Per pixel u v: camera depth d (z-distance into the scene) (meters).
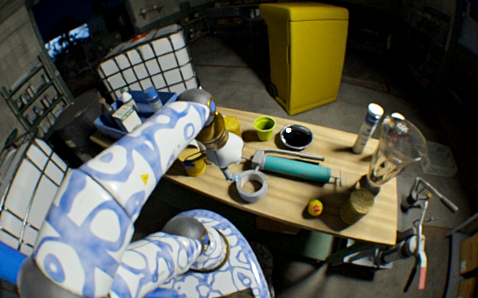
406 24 2.448
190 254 0.294
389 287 0.812
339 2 3.941
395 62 3.173
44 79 1.954
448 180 1.197
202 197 1.522
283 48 1.811
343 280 0.995
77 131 1.191
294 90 2.013
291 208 0.611
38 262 0.059
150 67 1.970
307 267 1.140
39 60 1.771
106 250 0.100
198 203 1.487
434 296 0.505
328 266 1.106
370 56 3.412
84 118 1.202
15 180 0.621
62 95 2.214
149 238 0.254
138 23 3.372
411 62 2.515
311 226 0.553
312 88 2.080
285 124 0.893
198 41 5.213
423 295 0.589
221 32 5.616
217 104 2.659
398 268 0.890
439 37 1.257
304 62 1.790
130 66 1.846
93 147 1.362
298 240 1.170
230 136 0.401
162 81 2.147
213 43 4.793
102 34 6.166
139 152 0.162
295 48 1.644
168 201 1.529
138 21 3.348
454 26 0.856
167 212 1.622
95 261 0.089
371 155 0.692
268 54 3.721
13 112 1.528
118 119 0.910
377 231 0.479
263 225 1.183
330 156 0.729
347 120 2.102
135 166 0.151
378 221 0.502
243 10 5.121
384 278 0.885
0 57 0.952
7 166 0.709
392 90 2.439
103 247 0.099
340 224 0.534
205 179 0.743
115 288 0.113
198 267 0.403
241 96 2.715
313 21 1.476
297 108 2.225
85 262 0.083
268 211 0.617
